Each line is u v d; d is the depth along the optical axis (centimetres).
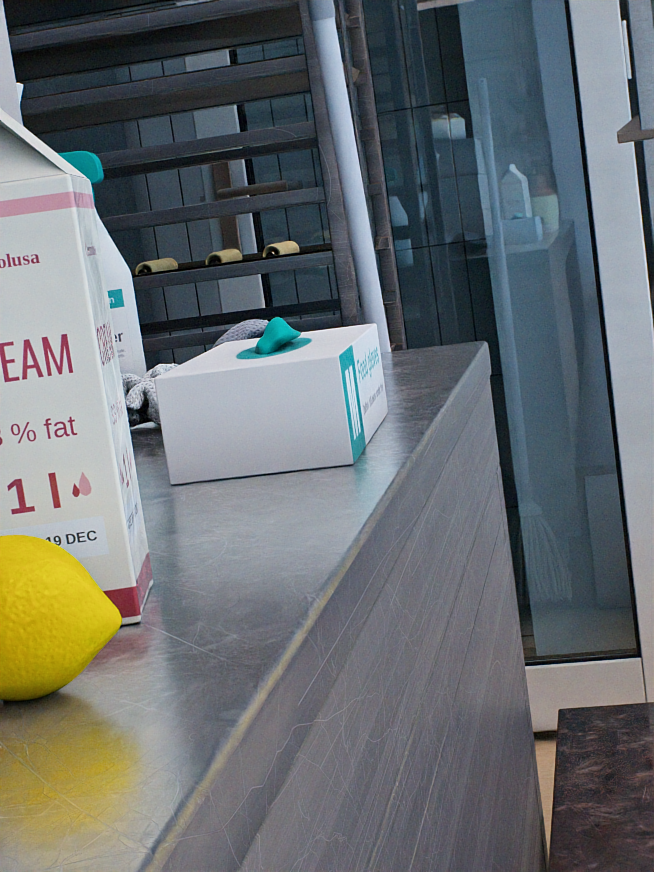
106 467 60.8
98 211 310.8
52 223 59.4
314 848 56.5
